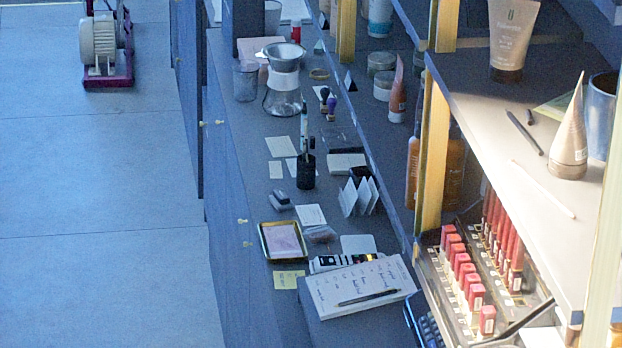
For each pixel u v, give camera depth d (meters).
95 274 4.588
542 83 2.130
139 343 4.266
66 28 6.317
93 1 6.591
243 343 3.576
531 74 2.157
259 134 3.552
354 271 2.853
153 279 4.572
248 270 3.357
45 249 4.711
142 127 5.500
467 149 2.547
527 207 1.805
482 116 2.028
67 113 5.587
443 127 2.287
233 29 3.907
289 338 2.796
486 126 2.000
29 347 4.232
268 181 3.344
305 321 2.848
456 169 2.478
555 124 2.012
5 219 4.871
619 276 1.669
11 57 6.031
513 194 1.833
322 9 3.302
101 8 6.529
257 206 3.241
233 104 3.696
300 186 3.309
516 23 2.088
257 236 3.127
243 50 3.841
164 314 4.402
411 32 2.313
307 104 3.709
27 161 5.236
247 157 3.445
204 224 4.880
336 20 3.154
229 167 3.677
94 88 5.791
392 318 2.722
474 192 2.583
